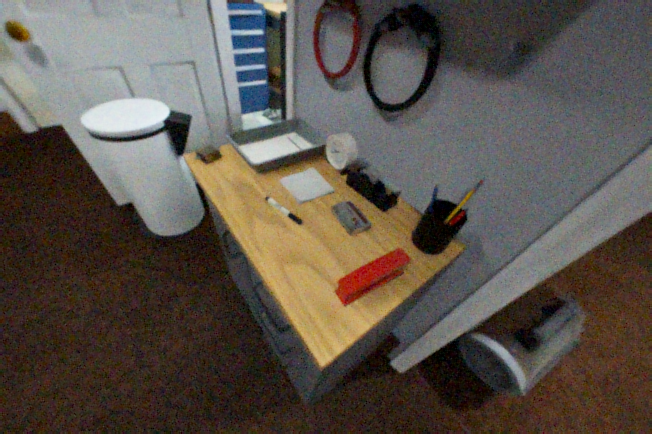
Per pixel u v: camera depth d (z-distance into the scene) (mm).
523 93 408
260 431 927
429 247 537
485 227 546
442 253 559
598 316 1387
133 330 1128
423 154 597
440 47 479
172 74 1344
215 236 1538
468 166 524
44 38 1022
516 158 450
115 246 1425
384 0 529
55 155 1951
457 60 464
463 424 995
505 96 428
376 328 506
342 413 986
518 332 908
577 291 1492
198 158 703
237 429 925
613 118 343
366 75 609
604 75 334
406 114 592
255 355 1101
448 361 1154
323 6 639
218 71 1495
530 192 454
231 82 1578
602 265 1655
